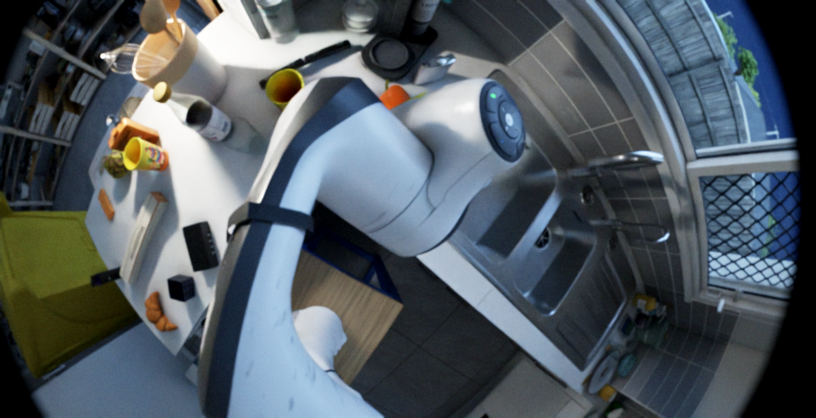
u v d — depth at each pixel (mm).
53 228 502
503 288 644
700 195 334
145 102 483
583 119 575
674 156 356
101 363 510
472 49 630
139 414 508
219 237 536
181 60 325
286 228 113
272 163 126
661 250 570
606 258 727
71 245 620
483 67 635
